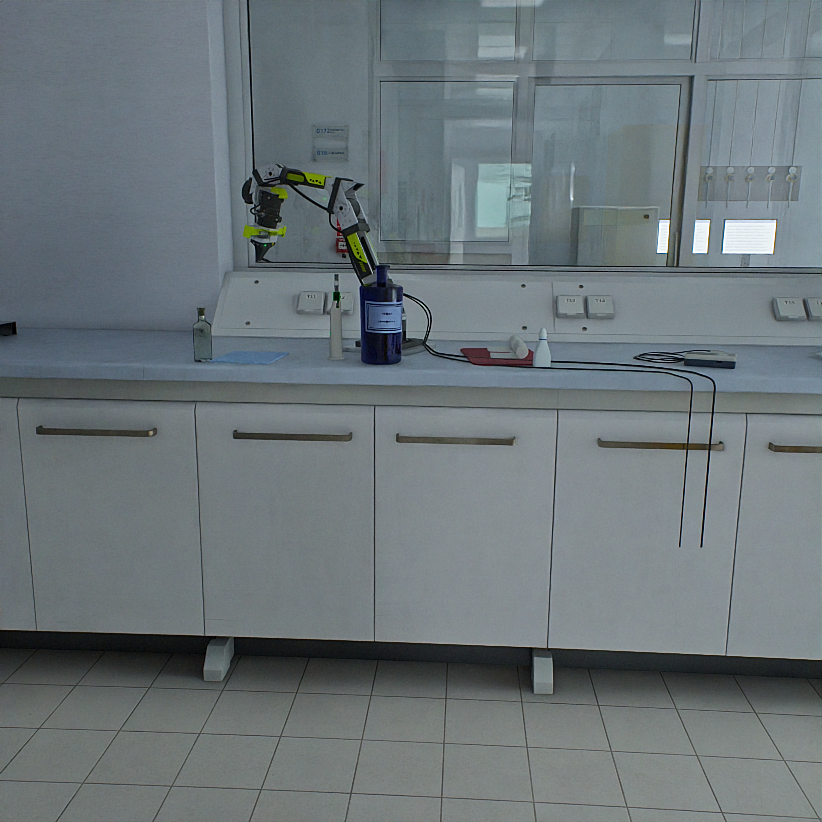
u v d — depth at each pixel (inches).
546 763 78.88
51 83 102.86
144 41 101.22
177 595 88.21
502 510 84.26
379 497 84.71
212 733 83.02
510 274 110.62
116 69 102.08
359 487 84.60
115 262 106.98
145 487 85.89
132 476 85.72
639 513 83.52
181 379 81.87
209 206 104.84
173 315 107.99
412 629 87.53
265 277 108.06
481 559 85.48
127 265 106.97
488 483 83.75
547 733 83.52
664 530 83.74
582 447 82.44
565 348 95.78
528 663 96.13
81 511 86.83
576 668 95.85
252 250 112.45
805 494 82.17
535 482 83.45
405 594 86.75
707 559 84.11
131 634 98.18
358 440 83.58
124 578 88.14
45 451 85.67
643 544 84.17
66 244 106.86
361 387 82.75
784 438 81.13
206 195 104.58
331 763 78.53
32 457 85.89
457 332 101.84
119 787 75.15
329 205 91.76
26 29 101.73
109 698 89.06
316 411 83.30
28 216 106.39
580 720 85.79
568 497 83.59
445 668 95.48
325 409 83.35
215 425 84.09
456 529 84.96
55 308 108.67
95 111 103.24
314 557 86.46
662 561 84.43
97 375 82.26
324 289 106.46
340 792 74.57
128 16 100.74
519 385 80.11
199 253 106.13
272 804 73.00
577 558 84.87
